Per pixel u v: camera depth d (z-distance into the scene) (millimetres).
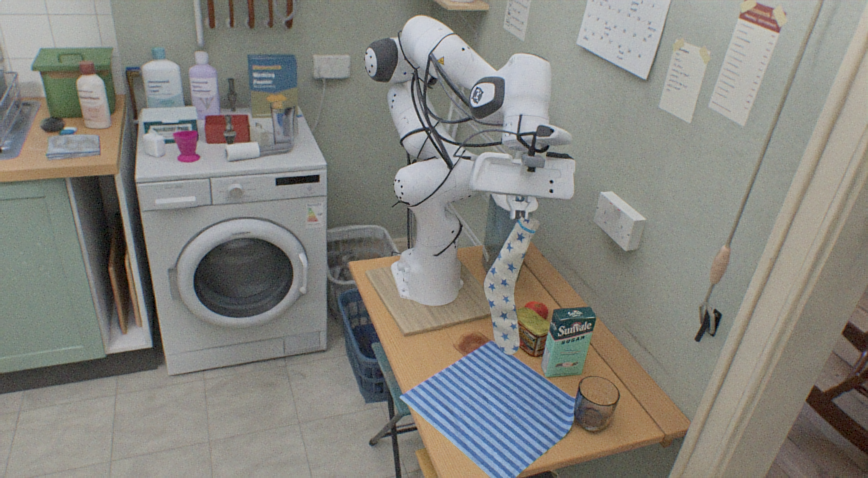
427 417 1372
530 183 1226
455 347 1574
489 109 1265
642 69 1439
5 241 1959
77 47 2275
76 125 2129
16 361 2170
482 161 1212
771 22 1124
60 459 2078
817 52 1049
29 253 2003
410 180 1489
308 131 2395
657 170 1445
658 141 1431
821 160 1044
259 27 2453
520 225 1235
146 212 2052
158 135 2098
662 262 1462
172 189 2037
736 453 1324
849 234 1058
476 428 1356
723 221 1277
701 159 1315
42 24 2204
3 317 2082
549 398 1449
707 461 1368
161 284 2202
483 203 2358
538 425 1377
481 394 1443
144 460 2100
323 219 2284
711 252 1316
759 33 1150
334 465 2144
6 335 2118
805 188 1076
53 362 2218
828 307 1152
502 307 1333
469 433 1343
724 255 1213
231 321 2321
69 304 2136
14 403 2258
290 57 2415
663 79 1395
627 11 1475
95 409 2265
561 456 1312
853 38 961
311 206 2240
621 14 1496
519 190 1223
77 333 2201
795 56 1087
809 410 2550
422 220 1575
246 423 2265
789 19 1091
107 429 2195
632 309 1585
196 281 2211
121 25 2293
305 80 2618
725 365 1278
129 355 2382
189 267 2150
